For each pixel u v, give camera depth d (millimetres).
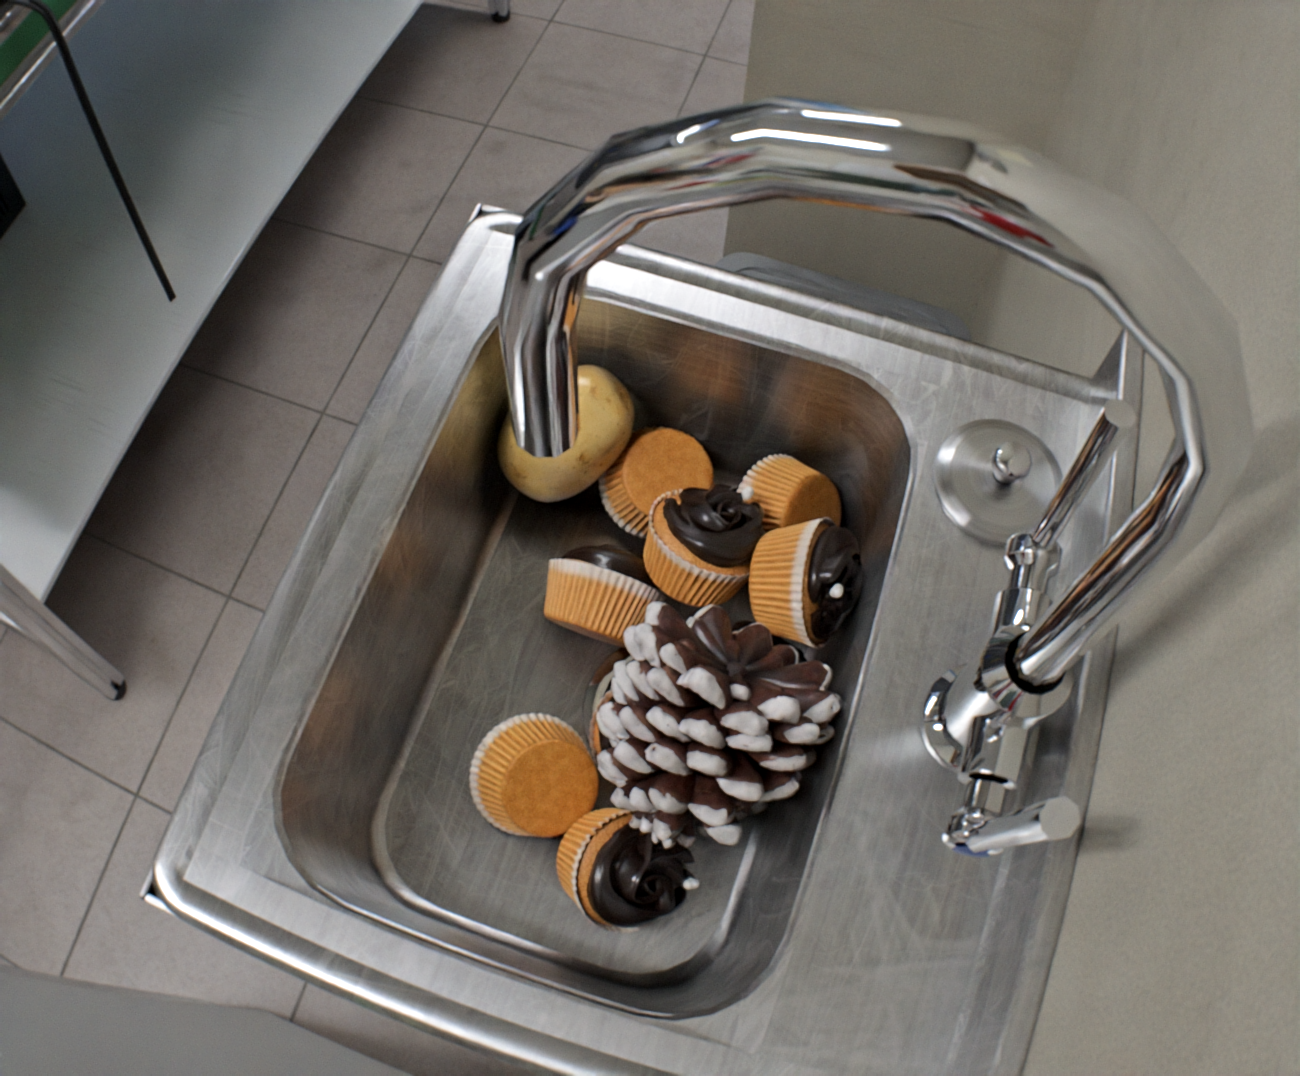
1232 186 423
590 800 520
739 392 596
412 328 558
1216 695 308
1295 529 287
